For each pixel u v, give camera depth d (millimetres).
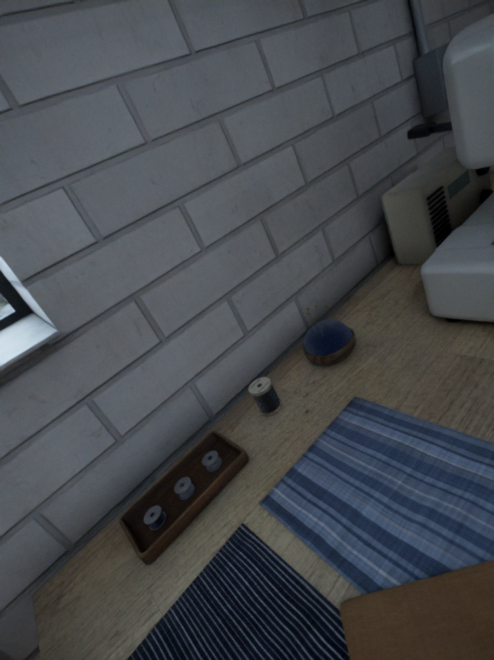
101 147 379
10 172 335
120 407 421
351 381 443
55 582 374
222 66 451
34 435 371
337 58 566
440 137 769
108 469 421
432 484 295
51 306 368
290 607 264
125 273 408
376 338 495
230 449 425
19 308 524
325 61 551
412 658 211
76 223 373
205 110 444
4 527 364
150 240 421
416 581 241
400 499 296
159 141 414
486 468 288
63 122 356
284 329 561
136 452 439
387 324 512
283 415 443
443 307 444
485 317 412
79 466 401
